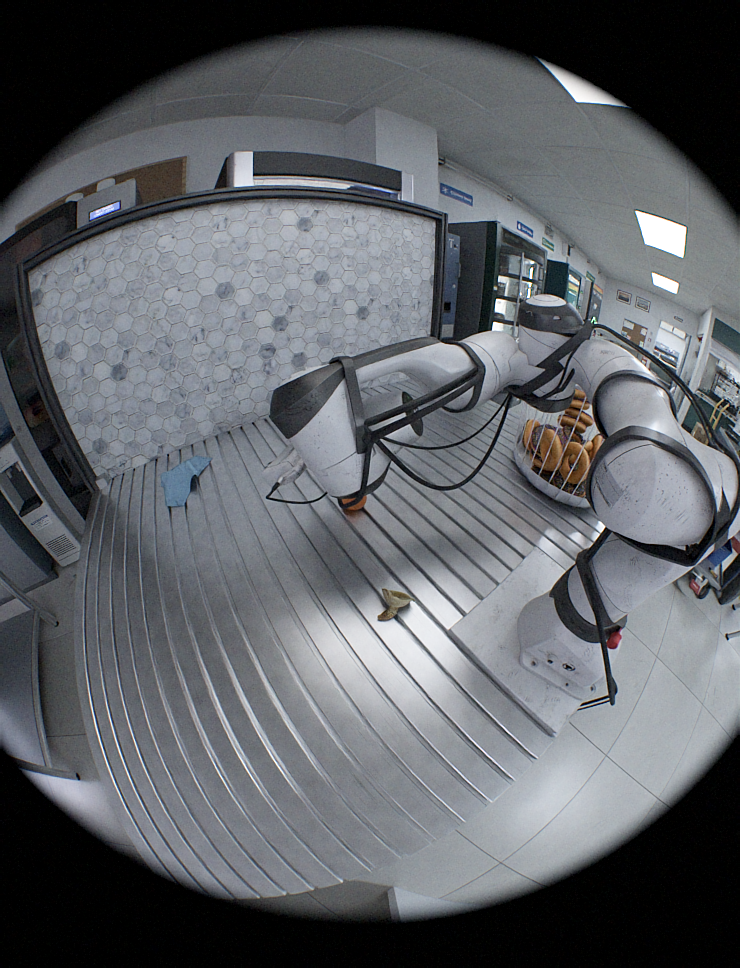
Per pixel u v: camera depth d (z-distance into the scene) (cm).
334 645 38.9
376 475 34.7
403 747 25.5
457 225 146.1
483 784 18.8
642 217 84.7
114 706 22.4
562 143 51.1
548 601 33.1
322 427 30.4
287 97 42.4
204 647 36.3
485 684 32.1
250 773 20.6
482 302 168.7
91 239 29.3
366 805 17.9
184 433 82.7
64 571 111.6
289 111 58.0
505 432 90.0
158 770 16.2
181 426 80.8
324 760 23.8
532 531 55.8
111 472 70.8
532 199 172.4
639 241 139.0
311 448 31.7
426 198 123.6
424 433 88.5
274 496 66.1
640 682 63.0
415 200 122.1
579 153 52.7
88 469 62.0
